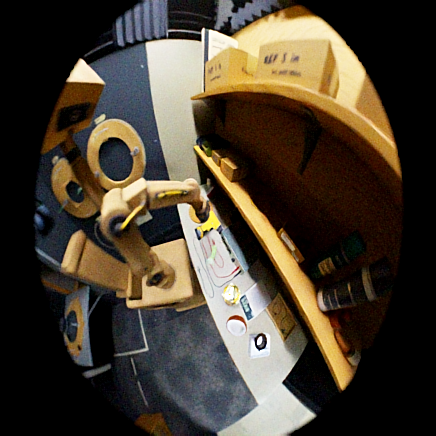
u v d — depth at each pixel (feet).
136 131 1.280
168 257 1.494
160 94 1.127
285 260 0.765
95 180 0.452
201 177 2.989
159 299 1.118
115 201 0.365
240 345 1.056
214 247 1.930
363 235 0.287
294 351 0.832
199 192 0.929
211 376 1.780
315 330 0.375
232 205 2.676
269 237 0.900
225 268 1.818
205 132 2.147
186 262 1.532
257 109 1.027
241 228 1.980
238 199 1.169
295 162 0.865
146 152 1.663
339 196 0.493
